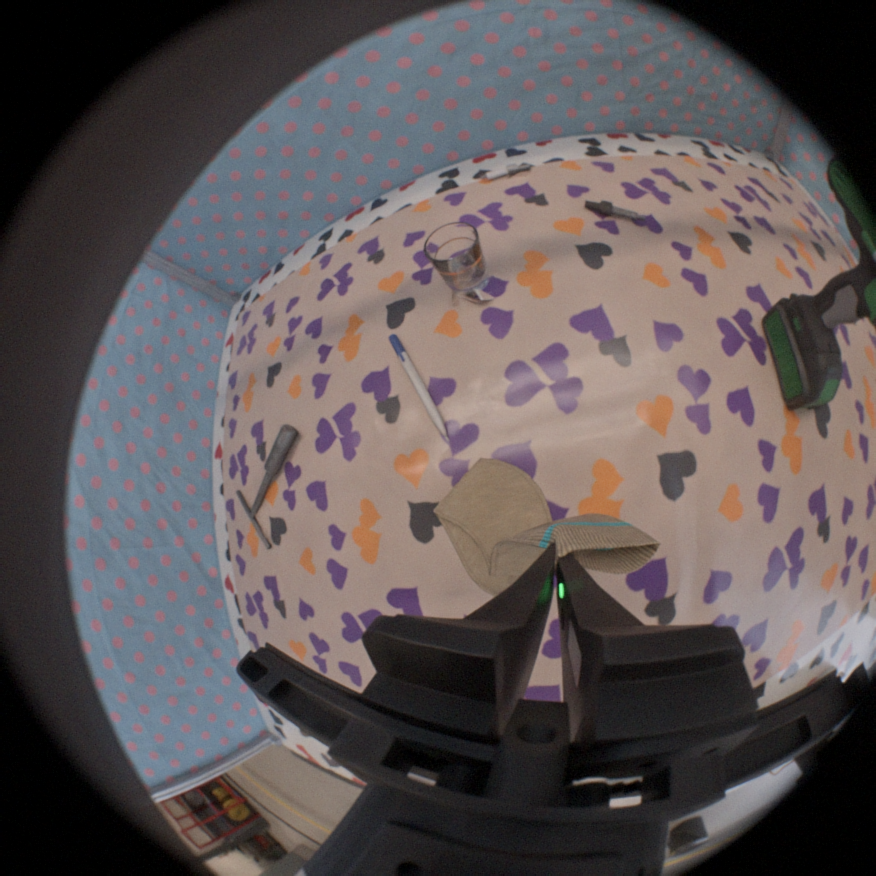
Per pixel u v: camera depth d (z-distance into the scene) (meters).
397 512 0.277
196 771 0.138
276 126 0.192
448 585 0.249
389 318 0.318
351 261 0.366
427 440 0.276
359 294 0.344
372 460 0.296
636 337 0.212
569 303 0.241
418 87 0.184
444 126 0.256
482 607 0.069
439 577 0.254
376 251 0.349
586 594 0.066
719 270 0.176
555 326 0.243
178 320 0.383
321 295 0.377
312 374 0.354
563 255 0.247
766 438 0.151
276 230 0.386
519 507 0.233
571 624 0.062
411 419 0.286
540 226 0.261
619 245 0.224
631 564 0.106
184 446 0.389
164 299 0.346
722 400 0.174
